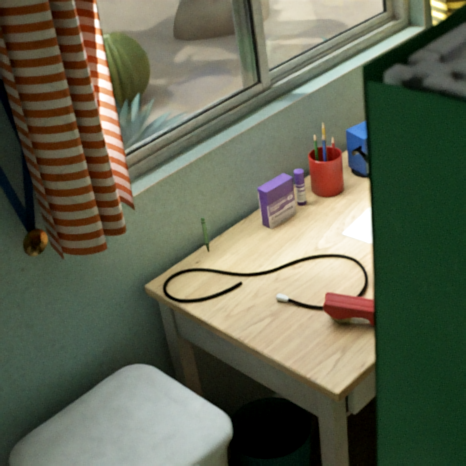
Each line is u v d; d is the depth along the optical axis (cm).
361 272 174.7
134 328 185.8
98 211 151.6
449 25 38.7
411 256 36.8
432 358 39.2
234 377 218.7
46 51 129.0
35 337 165.9
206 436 158.3
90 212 145.4
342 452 162.5
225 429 159.7
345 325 161.7
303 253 182.9
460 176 32.7
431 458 43.1
